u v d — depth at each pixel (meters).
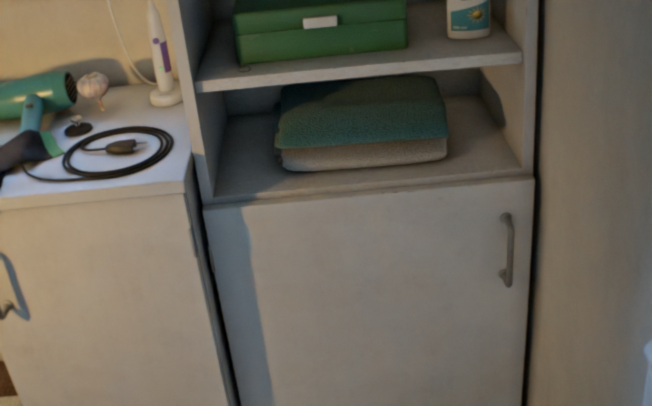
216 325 1.300
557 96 1.096
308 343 1.357
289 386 1.405
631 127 0.831
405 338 1.361
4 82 1.467
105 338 1.258
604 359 0.990
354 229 1.245
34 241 1.162
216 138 1.331
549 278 1.234
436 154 1.259
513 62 1.151
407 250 1.270
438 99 1.278
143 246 1.174
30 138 1.219
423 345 1.370
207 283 1.255
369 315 1.332
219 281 1.284
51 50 1.441
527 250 1.280
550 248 1.212
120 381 1.305
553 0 1.062
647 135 0.789
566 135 1.072
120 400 1.327
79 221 1.148
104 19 1.417
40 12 1.404
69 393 1.316
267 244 1.252
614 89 0.870
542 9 1.120
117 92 1.444
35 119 1.268
